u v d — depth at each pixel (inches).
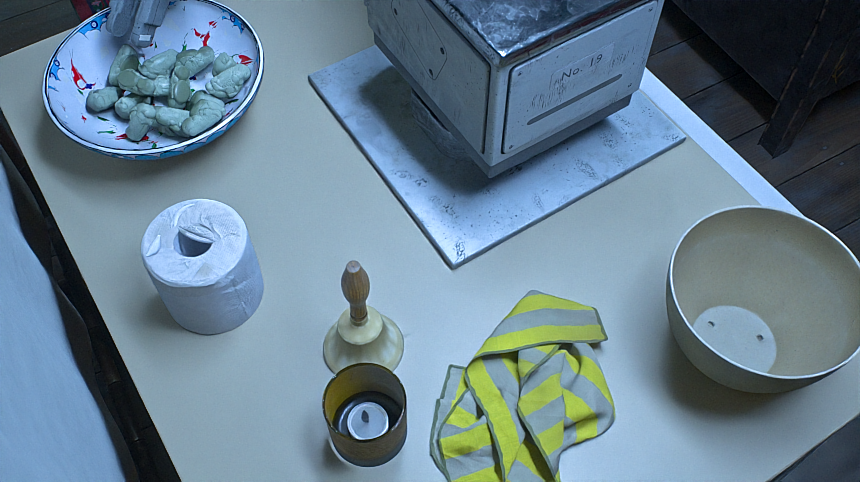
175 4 41.49
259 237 37.39
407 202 37.83
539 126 34.49
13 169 46.15
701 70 80.58
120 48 40.65
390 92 41.38
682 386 33.52
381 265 36.59
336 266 36.57
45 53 43.51
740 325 34.75
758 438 32.36
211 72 41.54
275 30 44.34
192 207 33.36
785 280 34.02
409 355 34.29
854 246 69.87
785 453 32.04
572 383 32.80
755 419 32.77
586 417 32.06
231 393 33.44
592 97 35.17
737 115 77.53
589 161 39.03
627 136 39.82
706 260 34.14
